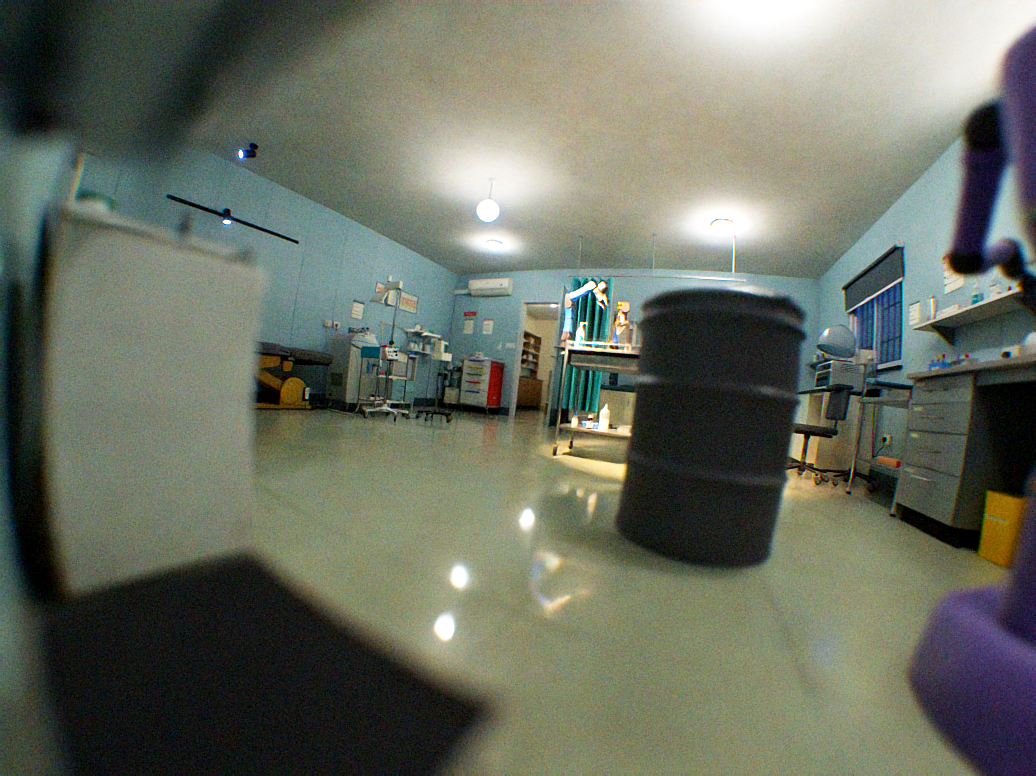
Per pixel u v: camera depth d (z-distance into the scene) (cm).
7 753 12.0
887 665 45.3
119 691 14.7
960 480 99.9
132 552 40.3
